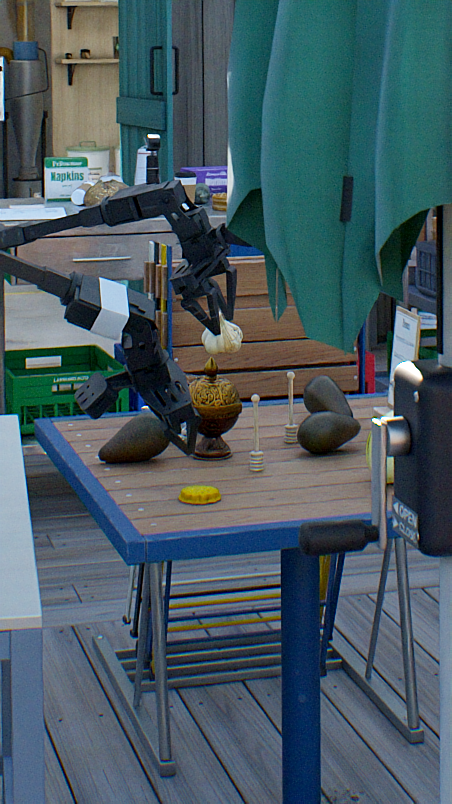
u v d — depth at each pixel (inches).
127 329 83.87
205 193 197.35
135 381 85.21
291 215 52.72
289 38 52.90
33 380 184.54
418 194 49.57
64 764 123.33
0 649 73.97
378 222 50.30
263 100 56.41
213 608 156.52
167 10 252.53
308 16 52.73
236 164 57.04
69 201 201.53
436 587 161.96
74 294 82.42
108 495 90.51
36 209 191.09
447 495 55.48
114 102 398.13
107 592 161.18
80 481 93.68
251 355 129.00
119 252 182.10
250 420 107.88
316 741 99.34
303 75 52.74
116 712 133.05
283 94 52.91
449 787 57.22
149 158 185.56
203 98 278.72
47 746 126.46
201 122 278.57
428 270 215.26
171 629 137.54
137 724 128.61
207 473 95.03
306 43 52.74
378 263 51.44
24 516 89.25
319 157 52.68
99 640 145.72
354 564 169.15
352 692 136.47
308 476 94.25
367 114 52.06
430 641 147.73
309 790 99.12
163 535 83.27
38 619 74.14
